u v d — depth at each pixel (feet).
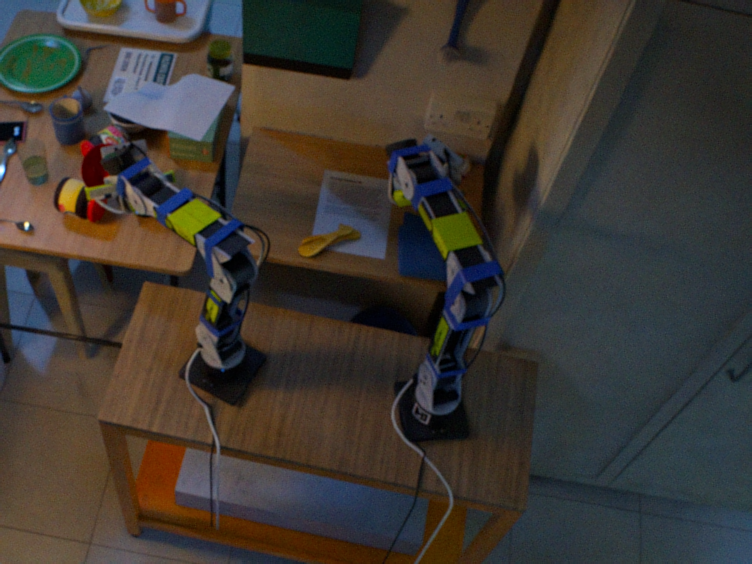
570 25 5.291
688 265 5.634
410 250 6.477
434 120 6.539
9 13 11.760
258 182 6.820
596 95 4.580
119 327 9.487
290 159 6.944
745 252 5.419
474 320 5.336
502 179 6.829
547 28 5.968
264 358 6.501
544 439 8.000
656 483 8.366
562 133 5.111
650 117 4.662
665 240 5.476
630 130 4.770
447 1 5.762
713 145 4.736
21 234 6.992
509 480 6.187
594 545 8.568
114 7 7.916
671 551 8.567
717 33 4.092
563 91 5.236
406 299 8.786
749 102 4.431
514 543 8.548
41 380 9.154
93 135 7.509
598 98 4.594
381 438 6.297
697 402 6.971
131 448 8.845
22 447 8.799
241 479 7.850
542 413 7.608
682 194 5.106
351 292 8.846
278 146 7.003
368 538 7.793
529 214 5.673
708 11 3.998
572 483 8.866
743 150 4.719
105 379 9.190
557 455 8.222
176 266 6.905
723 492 8.287
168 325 6.655
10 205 7.124
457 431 6.292
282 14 5.899
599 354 6.694
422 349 6.652
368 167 6.941
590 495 8.813
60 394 9.089
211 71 7.748
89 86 7.783
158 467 8.230
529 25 5.802
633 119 4.699
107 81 7.820
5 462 8.717
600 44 4.543
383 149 7.038
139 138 7.511
